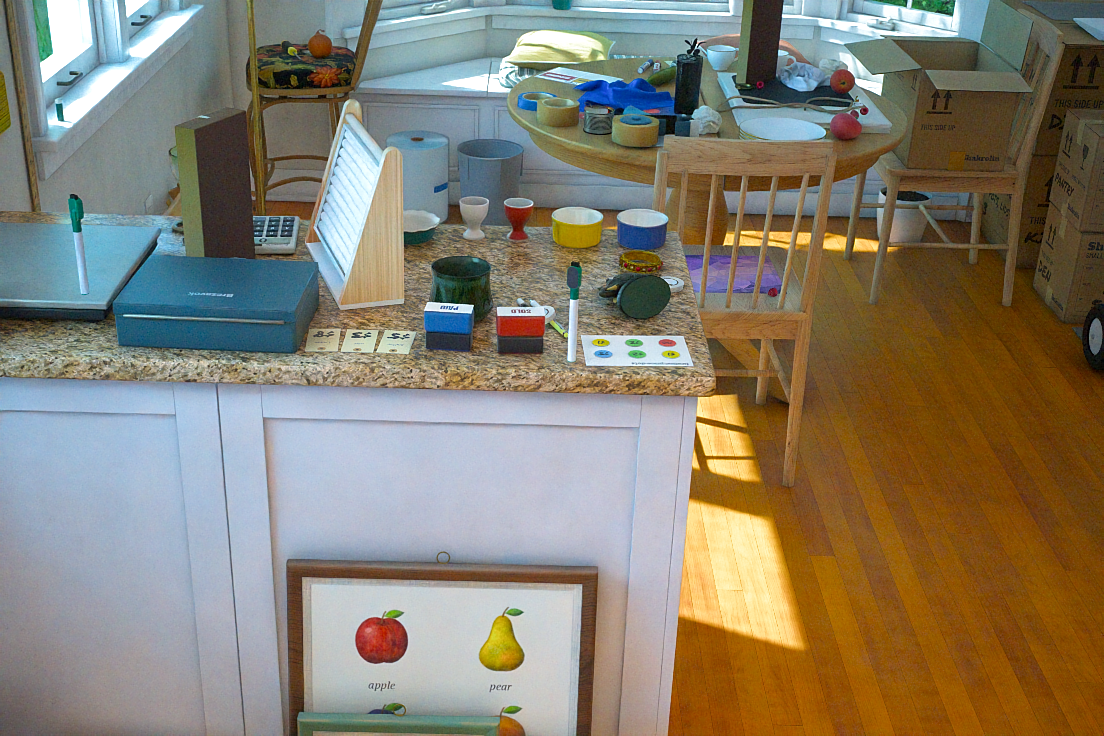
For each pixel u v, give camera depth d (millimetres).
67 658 2136
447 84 5053
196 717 2189
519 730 2115
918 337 4243
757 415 3741
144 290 1927
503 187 4900
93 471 1991
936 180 4300
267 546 2040
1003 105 4190
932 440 3648
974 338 4251
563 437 1972
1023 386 3960
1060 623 2933
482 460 1988
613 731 2208
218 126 2046
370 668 2084
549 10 5354
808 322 3247
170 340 1909
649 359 1938
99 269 2060
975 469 3517
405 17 5123
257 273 1997
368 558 2060
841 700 2681
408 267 2216
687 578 3035
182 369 1886
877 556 3140
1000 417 3781
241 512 2013
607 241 2354
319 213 2246
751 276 3423
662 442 1968
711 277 3409
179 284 1950
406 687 2093
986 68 4441
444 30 5241
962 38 4611
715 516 3270
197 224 2066
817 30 5423
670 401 1939
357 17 4944
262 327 1897
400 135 4969
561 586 2052
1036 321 4387
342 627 2067
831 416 3751
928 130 4219
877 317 4371
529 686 2096
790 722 2618
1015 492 3420
